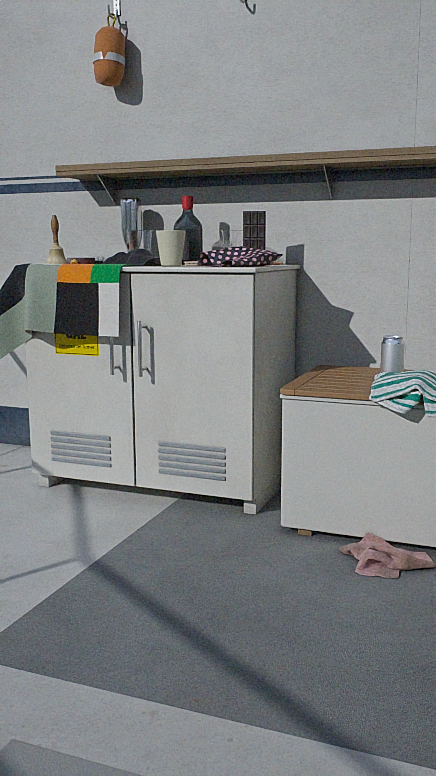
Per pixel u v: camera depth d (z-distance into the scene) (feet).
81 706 4.209
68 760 2.029
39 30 8.708
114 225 8.802
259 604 5.412
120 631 5.033
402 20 7.263
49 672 4.546
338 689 4.361
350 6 7.414
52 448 7.862
